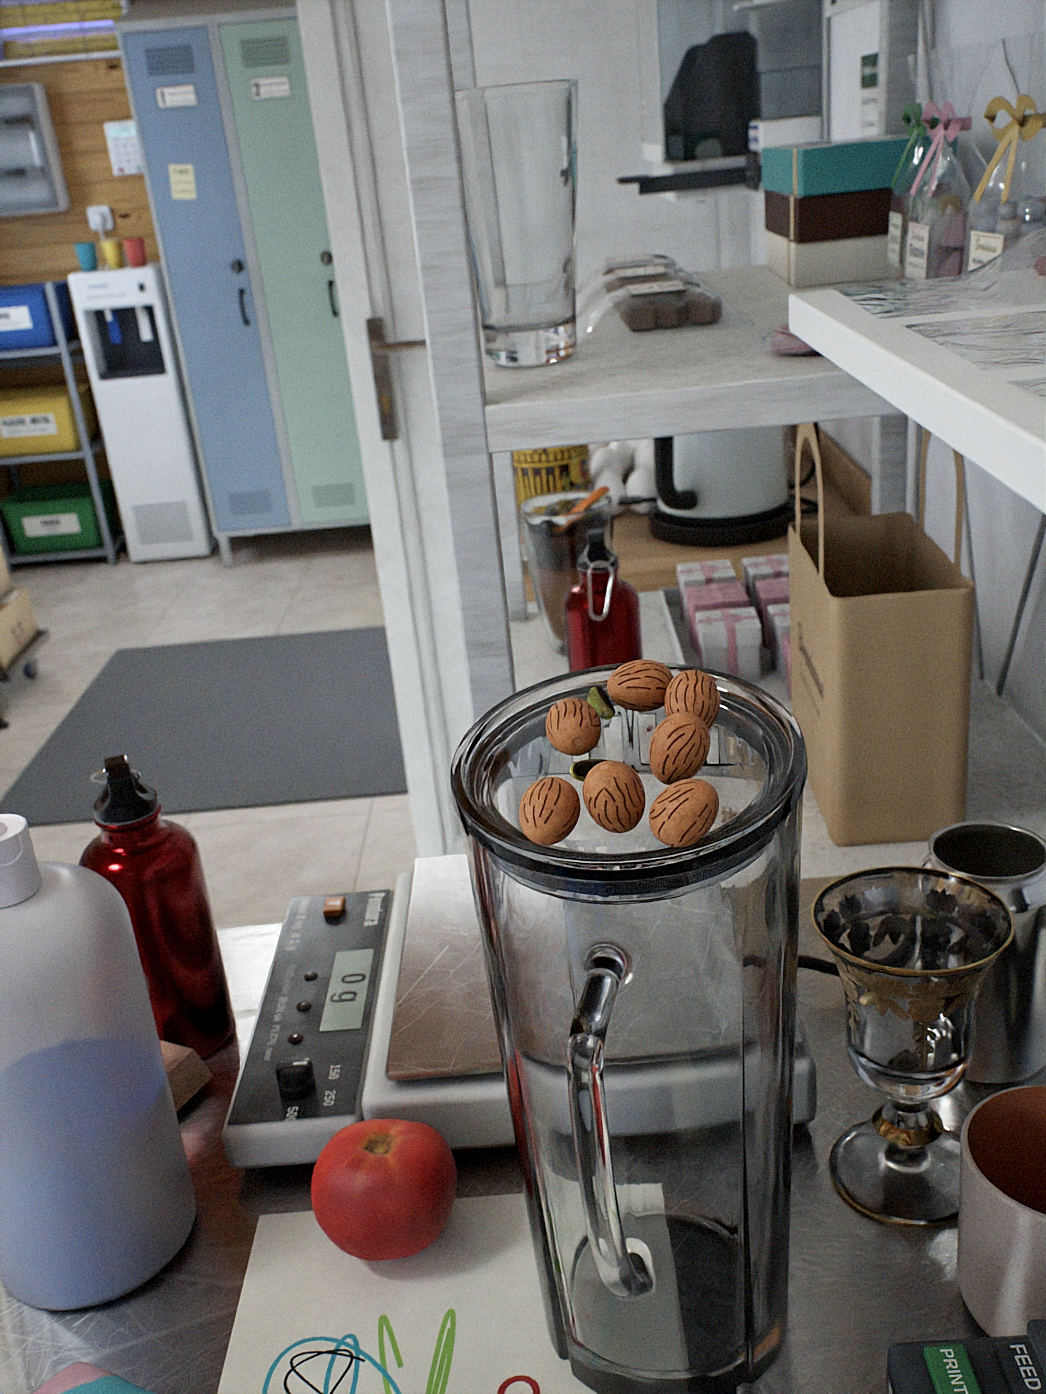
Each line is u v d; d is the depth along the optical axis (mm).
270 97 4306
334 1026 720
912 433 1419
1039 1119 570
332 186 2211
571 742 463
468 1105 647
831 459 1763
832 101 1653
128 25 4228
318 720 3502
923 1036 570
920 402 497
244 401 4676
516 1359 558
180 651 4097
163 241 4471
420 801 2651
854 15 1519
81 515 5023
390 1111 648
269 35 4241
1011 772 1032
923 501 994
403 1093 650
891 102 1260
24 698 3867
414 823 2668
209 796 3142
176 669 3954
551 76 2203
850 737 918
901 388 521
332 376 4646
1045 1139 574
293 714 3555
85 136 4787
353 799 3075
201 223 4451
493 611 830
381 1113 649
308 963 779
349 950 788
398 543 2448
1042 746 1116
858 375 587
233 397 4670
